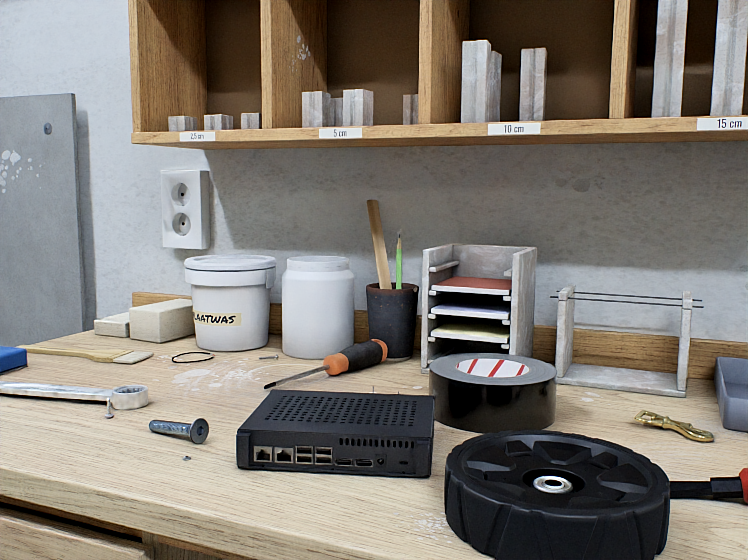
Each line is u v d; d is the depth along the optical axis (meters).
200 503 0.534
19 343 1.356
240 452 0.589
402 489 0.562
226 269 0.986
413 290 0.968
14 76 1.322
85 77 1.255
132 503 0.545
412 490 0.560
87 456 0.624
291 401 0.672
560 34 0.923
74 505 0.571
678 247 0.903
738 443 0.670
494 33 0.957
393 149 1.041
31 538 0.611
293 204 1.118
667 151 0.895
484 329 0.913
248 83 1.118
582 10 0.909
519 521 0.442
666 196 0.902
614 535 0.435
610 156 0.922
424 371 0.907
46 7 1.271
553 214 0.960
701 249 0.893
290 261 0.986
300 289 0.967
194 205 1.164
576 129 0.773
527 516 0.439
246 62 1.114
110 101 1.239
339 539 0.481
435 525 0.502
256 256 1.096
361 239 1.079
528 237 0.977
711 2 0.851
